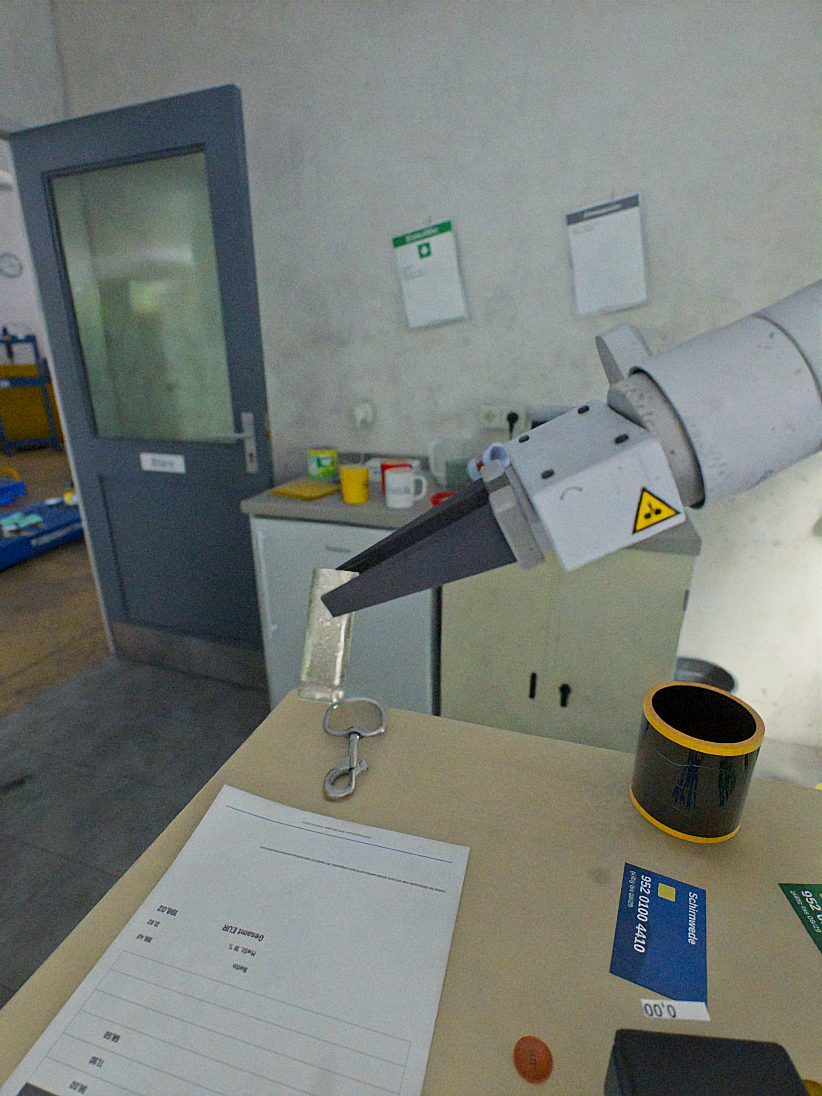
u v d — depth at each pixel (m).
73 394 2.059
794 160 1.416
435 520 0.291
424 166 1.692
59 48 1.926
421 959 0.336
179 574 2.183
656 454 0.218
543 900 0.373
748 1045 0.249
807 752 1.862
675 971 0.327
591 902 0.371
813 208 1.435
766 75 1.378
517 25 1.504
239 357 1.765
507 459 1.715
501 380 1.829
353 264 1.856
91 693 2.224
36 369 8.141
